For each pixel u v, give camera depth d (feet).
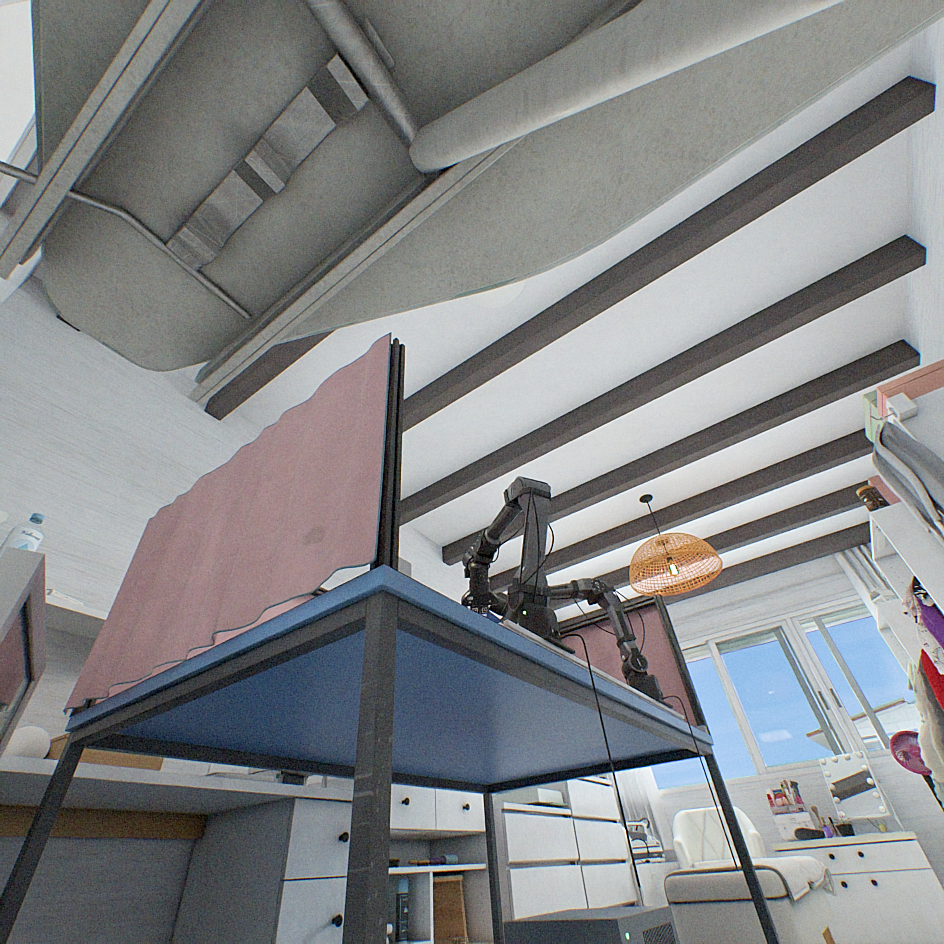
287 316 1.148
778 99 0.980
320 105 0.928
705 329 8.323
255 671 2.555
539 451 9.740
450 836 8.068
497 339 8.215
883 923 9.401
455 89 0.934
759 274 7.603
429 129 0.869
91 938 4.627
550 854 8.613
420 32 0.869
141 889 5.078
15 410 5.995
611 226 1.151
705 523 13.098
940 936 8.940
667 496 12.026
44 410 6.273
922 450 6.031
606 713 3.709
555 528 12.824
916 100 5.557
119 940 4.780
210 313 1.256
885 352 8.798
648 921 3.893
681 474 11.381
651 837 12.853
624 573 14.578
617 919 3.551
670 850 13.317
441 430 9.783
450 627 2.428
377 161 1.018
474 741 4.629
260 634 2.521
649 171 1.065
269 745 4.251
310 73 0.902
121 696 3.215
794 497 12.410
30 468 5.865
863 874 9.862
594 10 0.861
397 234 1.020
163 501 7.100
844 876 10.000
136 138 0.961
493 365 8.038
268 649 2.464
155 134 0.958
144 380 7.689
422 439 9.947
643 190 1.094
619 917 3.600
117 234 1.095
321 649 2.633
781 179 6.140
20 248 0.994
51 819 3.193
